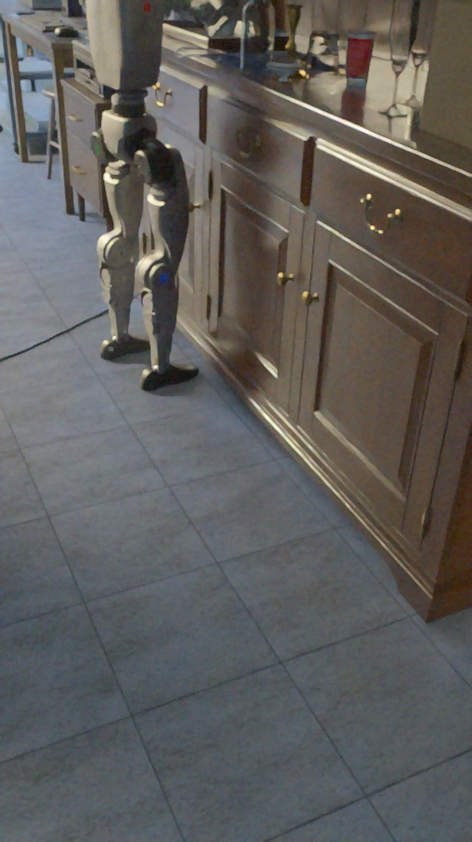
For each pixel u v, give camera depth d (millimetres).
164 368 2434
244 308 2225
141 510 1954
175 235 2219
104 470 2086
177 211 2180
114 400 2379
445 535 1577
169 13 2164
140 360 2591
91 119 3100
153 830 1284
